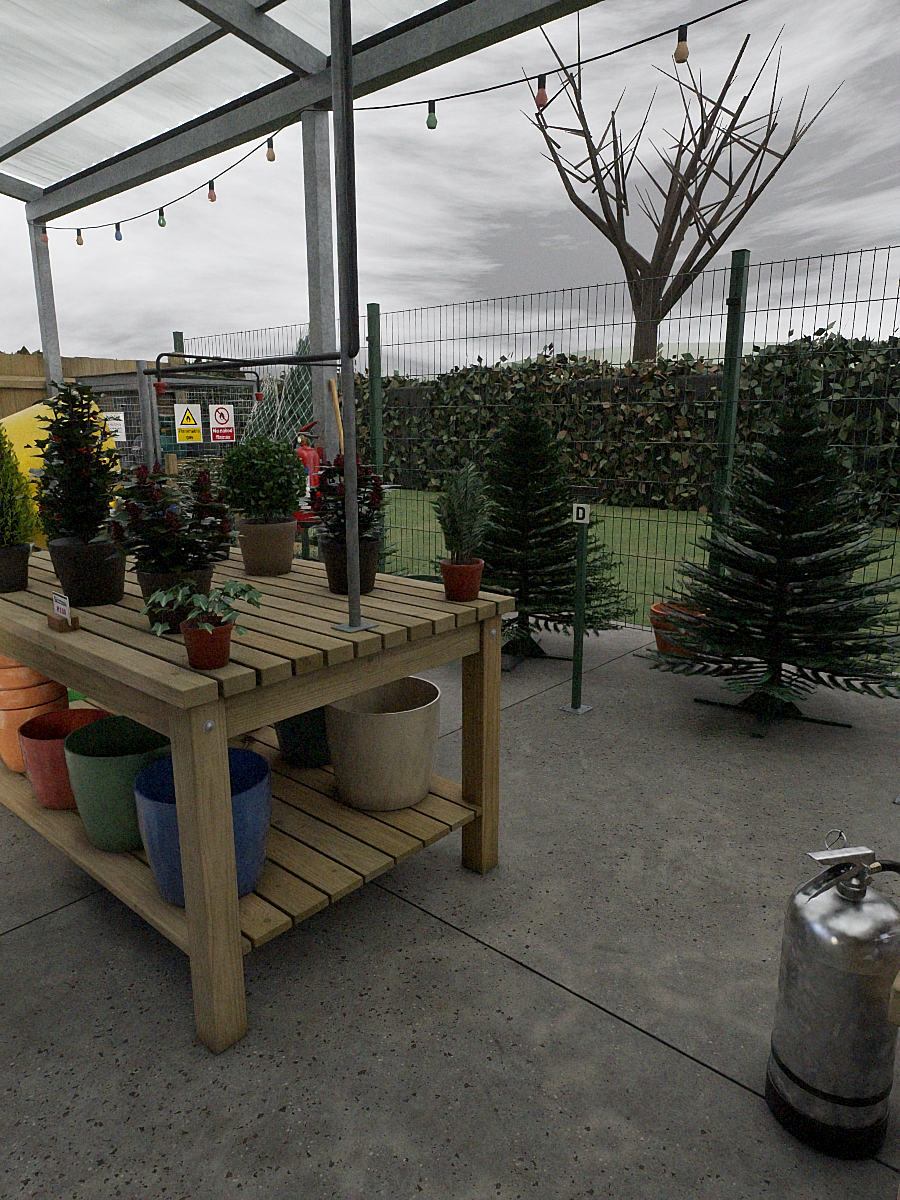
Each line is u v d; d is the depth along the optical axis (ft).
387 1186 3.914
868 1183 3.918
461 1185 3.917
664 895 6.291
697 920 5.976
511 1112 4.329
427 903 6.202
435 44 9.894
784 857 6.827
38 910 6.138
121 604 6.019
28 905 6.202
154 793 5.442
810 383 9.125
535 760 8.791
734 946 5.680
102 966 5.504
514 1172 3.984
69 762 5.663
